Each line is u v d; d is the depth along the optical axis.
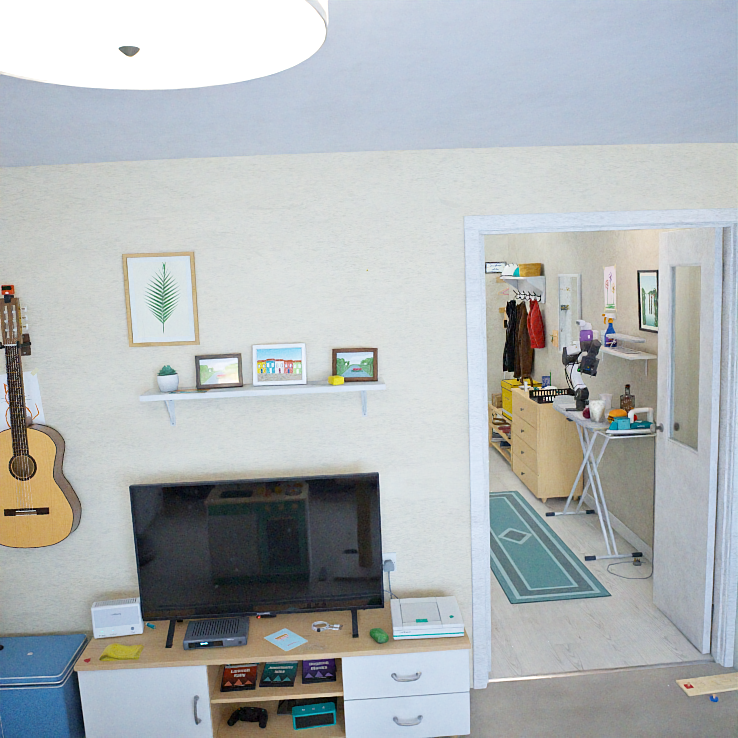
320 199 2.844
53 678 2.637
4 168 2.766
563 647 3.452
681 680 3.093
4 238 2.800
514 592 4.064
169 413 2.876
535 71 1.751
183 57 0.741
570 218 2.889
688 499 3.394
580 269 5.440
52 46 0.681
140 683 2.622
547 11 1.333
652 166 2.892
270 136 2.442
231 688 2.726
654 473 4.197
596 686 3.108
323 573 2.812
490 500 5.715
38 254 2.816
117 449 2.933
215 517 2.761
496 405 7.192
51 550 2.975
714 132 2.652
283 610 2.822
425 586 3.078
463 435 2.999
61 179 2.783
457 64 1.669
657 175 2.897
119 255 2.832
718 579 3.194
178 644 2.731
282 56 0.756
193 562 2.780
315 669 2.841
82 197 2.796
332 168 2.830
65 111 1.936
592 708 2.951
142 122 2.127
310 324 2.906
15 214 2.791
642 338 4.277
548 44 1.537
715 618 3.252
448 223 2.881
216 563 2.785
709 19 1.393
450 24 1.390
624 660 3.304
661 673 3.177
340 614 2.932
